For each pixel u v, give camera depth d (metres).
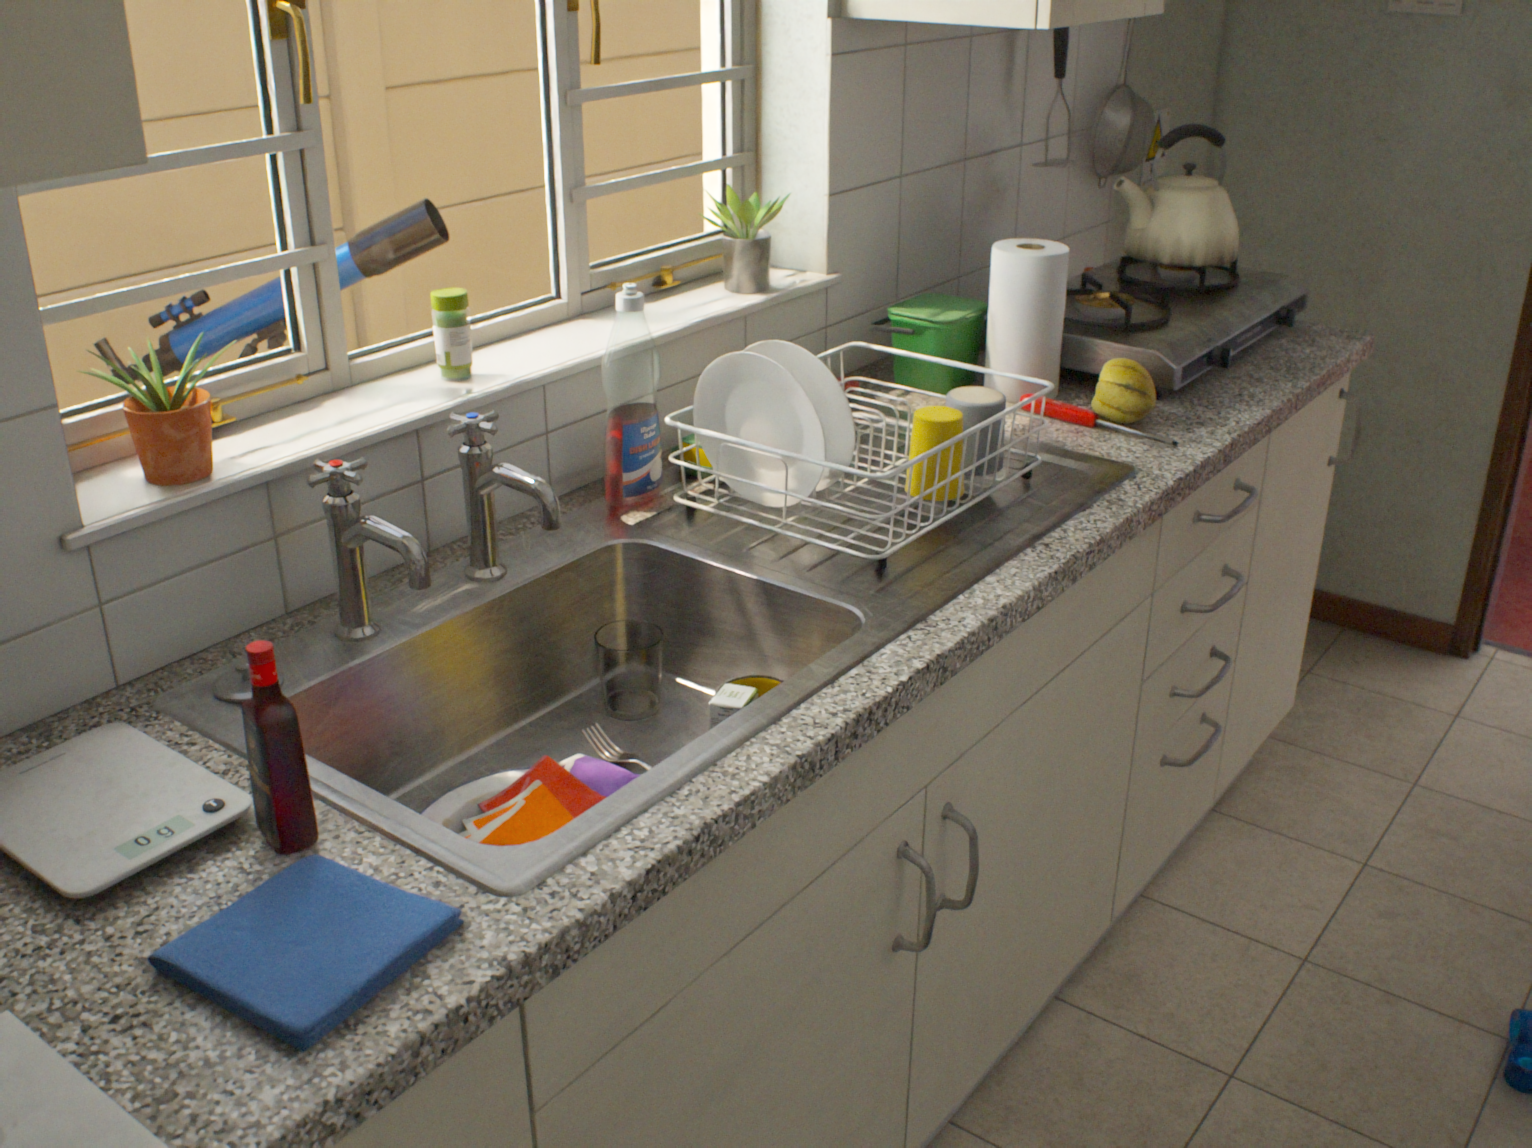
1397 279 3.182
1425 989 2.347
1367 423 3.330
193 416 1.410
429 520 1.690
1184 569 2.115
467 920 1.096
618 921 1.141
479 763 1.589
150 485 1.432
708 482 1.904
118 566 1.381
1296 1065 2.197
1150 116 2.761
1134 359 2.180
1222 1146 2.054
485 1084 1.103
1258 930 2.488
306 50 1.503
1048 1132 2.082
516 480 1.545
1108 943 2.461
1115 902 2.263
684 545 1.717
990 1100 2.139
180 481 1.430
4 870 1.146
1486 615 3.355
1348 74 3.099
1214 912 2.534
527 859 1.162
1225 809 2.820
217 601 1.483
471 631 1.579
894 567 1.677
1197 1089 2.155
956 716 1.612
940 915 1.721
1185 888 2.596
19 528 1.291
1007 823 1.815
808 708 1.382
